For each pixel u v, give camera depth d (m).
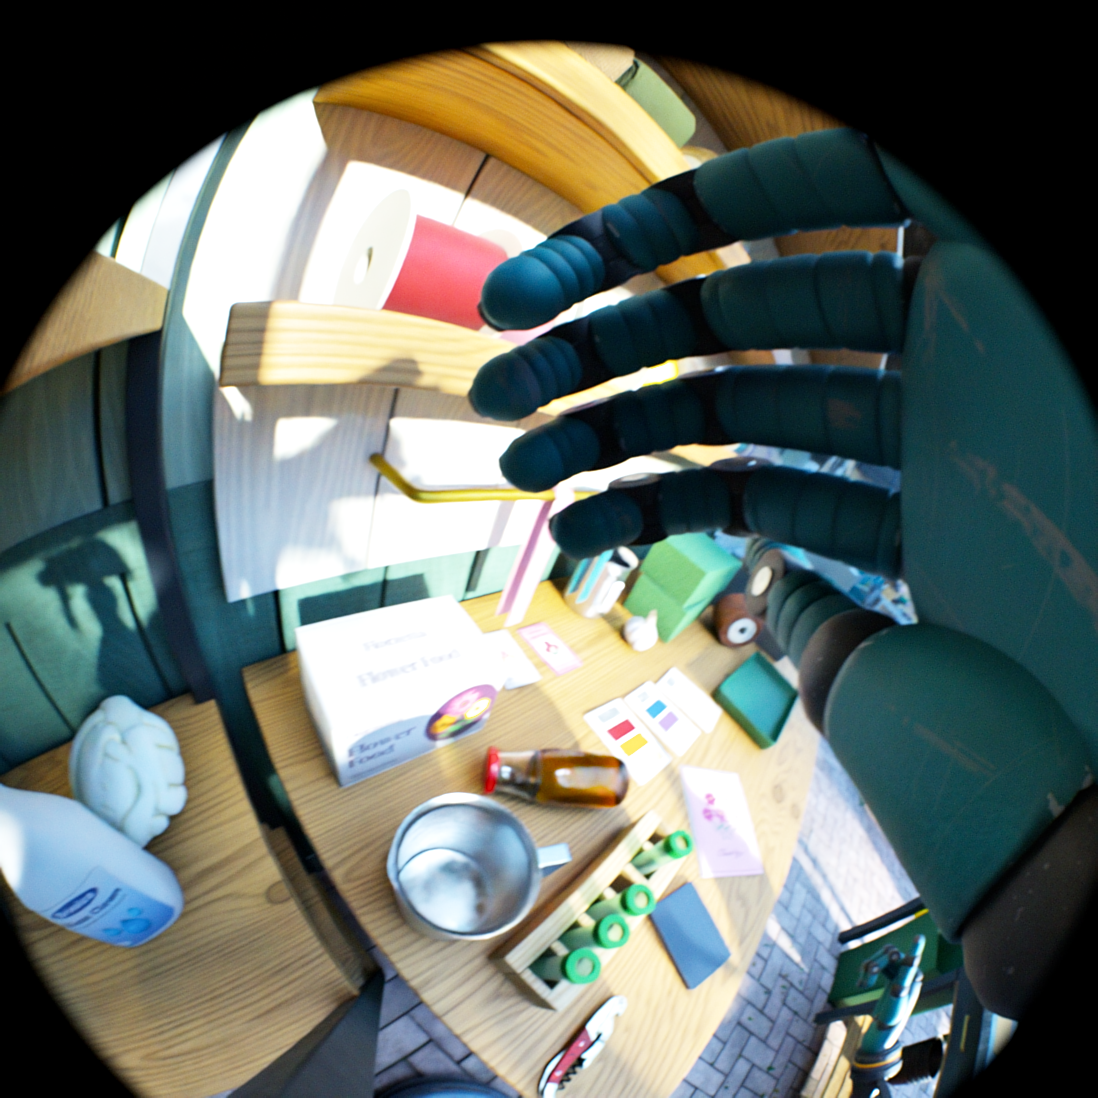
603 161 0.099
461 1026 0.188
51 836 0.051
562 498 0.355
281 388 0.180
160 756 0.179
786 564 0.068
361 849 0.265
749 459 0.071
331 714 0.242
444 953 0.229
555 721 0.448
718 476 0.072
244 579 0.259
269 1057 0.107
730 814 0.433
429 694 0.290
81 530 0.119
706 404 0.063
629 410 0.067
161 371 0.102
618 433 0.070
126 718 0.164
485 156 0.111
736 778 0.485
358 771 0.296
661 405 0.065
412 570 0.440
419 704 0.287
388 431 0.272
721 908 0.331
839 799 2.005
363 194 0.099
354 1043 0.080
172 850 0.178
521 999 0.218
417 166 0.097
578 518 0.076
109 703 0.160
